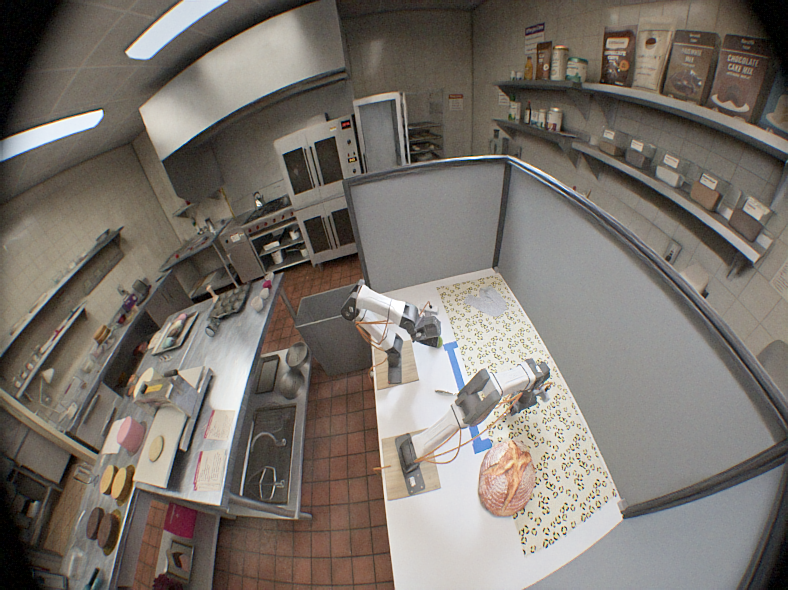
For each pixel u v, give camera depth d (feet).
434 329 2.603
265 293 4.286
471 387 1.888
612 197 3.525
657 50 1.304
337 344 5.476
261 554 3.305
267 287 4.328
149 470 1.713
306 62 4.589
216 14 2.668
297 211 7.853
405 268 4.294
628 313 1.610
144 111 3.443
